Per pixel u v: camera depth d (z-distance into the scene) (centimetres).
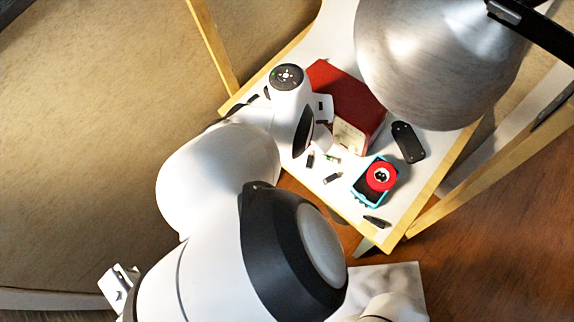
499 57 23.6
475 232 139.0
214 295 19.9
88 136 67.8
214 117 102.3
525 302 123.3
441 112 29.3
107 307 115.7
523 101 75.5
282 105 55.4
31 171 60.3
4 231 61.8
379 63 29.5
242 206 22.4
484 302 126.3
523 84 73.8
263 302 18.6
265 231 19.7
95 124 67.5
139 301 24.1
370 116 71.6
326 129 72.8
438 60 25.4
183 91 83.9
